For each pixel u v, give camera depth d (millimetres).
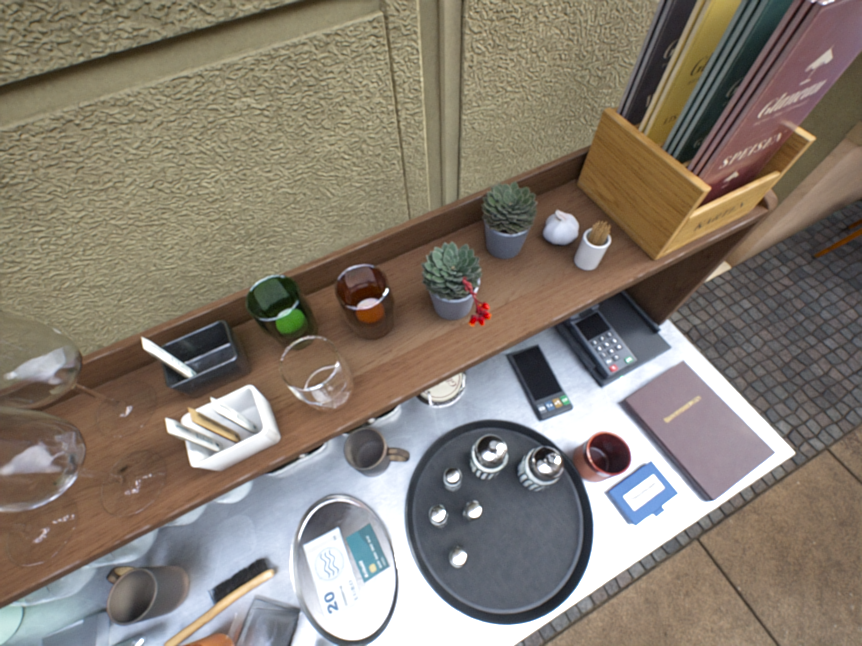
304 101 450
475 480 801
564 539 746
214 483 457
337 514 782
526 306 552
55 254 452
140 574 698
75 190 412
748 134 450
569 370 911
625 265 578
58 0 306
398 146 556
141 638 671
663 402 846
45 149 373
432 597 716
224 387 512
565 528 755
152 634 706
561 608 701
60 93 354
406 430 860
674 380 868
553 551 738
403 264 595
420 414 875
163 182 446
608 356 878
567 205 638
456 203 581
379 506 790
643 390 860
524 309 550
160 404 505
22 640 709
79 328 543
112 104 371
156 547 771
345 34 416
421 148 580
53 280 474
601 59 606
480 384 903
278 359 528
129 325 579
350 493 804
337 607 710
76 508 450
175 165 438
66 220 430
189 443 430
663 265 580
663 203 522
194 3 343
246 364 505
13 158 367
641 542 744
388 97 493
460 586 717
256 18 378
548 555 735
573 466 788
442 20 458
